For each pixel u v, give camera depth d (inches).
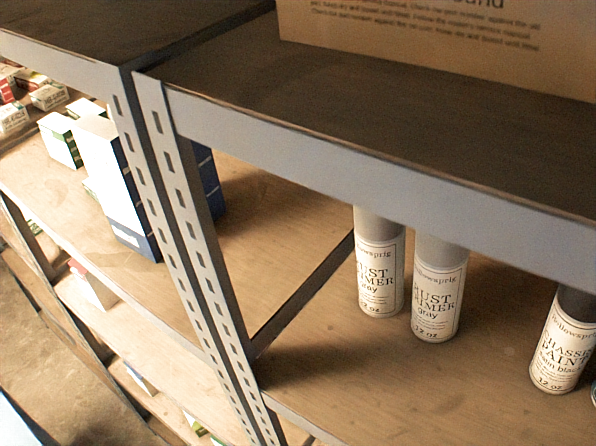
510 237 9.23
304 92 12.60
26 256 52.52
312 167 11.49
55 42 17.45
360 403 21.82
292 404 21.84
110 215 29.91
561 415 20.38
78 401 72.63
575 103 11.63
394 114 11.49
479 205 9.28
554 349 19.90
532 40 11.58
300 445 34.90
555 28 11.13
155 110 14.24
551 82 11.85
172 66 14.50
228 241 31.56
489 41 12.19
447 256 20.94
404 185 10.13
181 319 26.19
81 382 75.93
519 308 26.03
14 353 79.73
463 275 22.29
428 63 13.44
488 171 9.51
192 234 16.99
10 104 47.03
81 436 67.12
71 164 38.85
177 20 18.27
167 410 53.05
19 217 44.71
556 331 19.47
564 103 11.64
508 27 11.74
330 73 13.48
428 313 23.32
